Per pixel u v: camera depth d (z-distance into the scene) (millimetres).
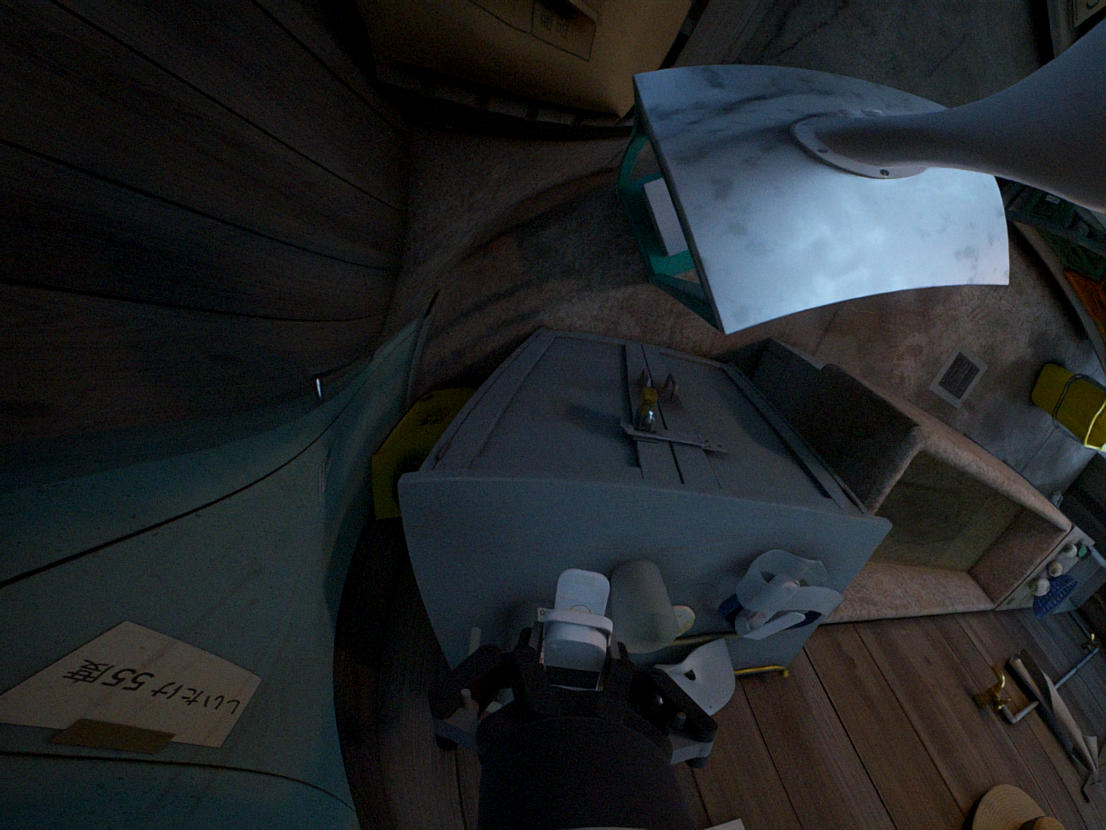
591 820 65
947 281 237
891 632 1080
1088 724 1319
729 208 143
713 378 789
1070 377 1293
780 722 699
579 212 376
